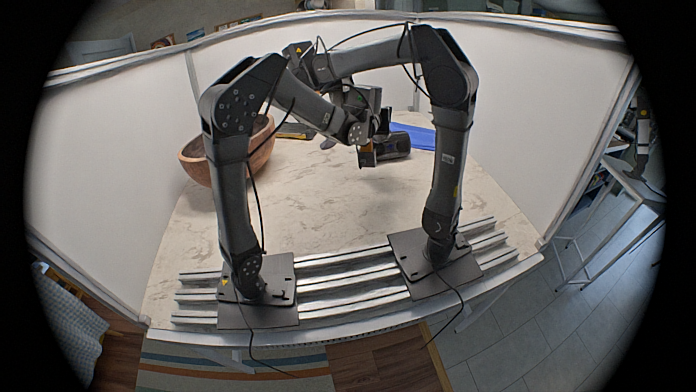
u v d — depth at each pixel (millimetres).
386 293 452
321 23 889
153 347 935
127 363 793
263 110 1135
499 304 1139
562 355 735
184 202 764
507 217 614
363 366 990
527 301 1096
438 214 403
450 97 261
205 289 460
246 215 343
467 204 673
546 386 641
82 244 268
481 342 982
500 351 903
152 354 894
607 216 1472
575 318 873
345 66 359
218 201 308
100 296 270
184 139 862
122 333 946
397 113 1253
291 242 607
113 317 1022
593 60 239
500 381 764
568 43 281
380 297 450
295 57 419
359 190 752
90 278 257
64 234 225
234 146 273
